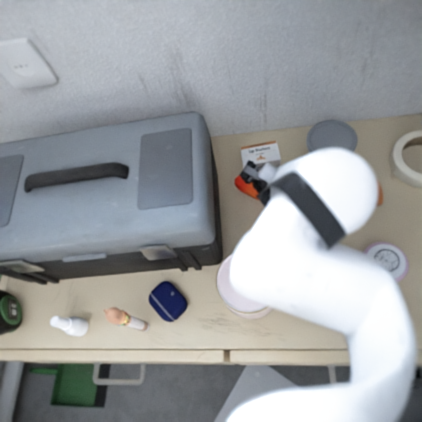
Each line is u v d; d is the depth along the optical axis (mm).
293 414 170
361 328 279
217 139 714
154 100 630
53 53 539
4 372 1373
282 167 365
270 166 380
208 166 508
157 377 1368
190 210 450
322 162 270
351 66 555
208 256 542
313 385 1254
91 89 607
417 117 646
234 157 687
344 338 513
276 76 575
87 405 1370
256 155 644
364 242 567
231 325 552
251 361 537
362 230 576
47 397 1417
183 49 530
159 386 1353
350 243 571
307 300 277
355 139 578
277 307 294
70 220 480
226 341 543
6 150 564
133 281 616
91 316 603
